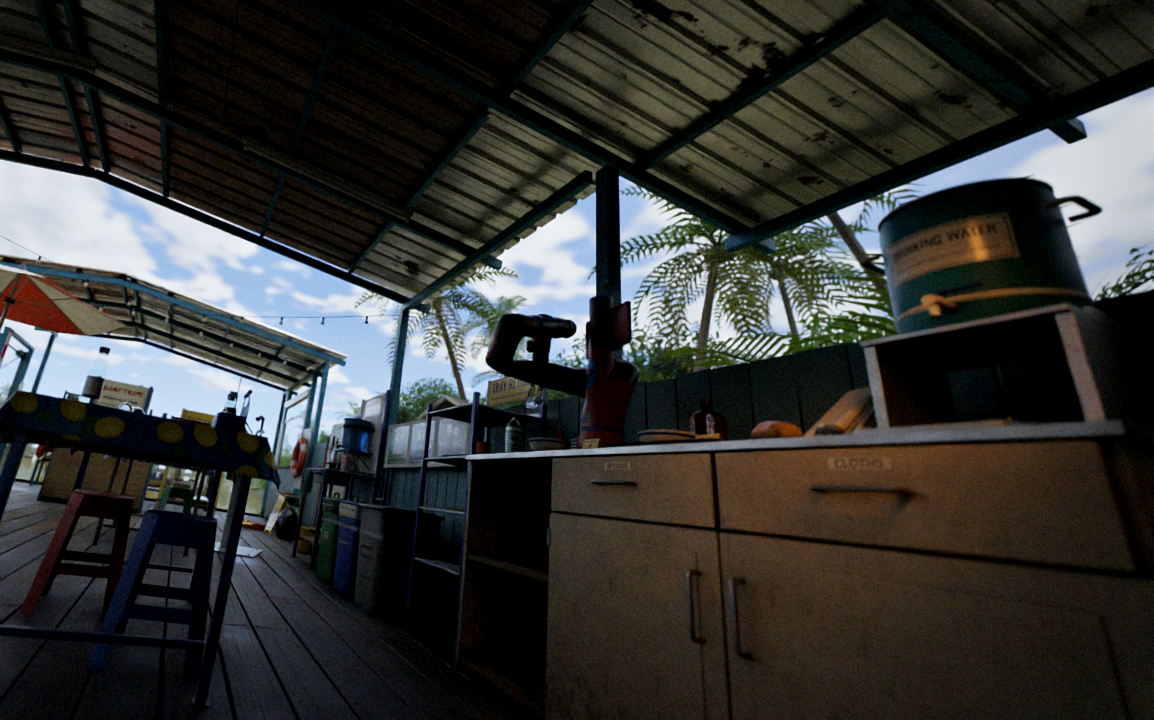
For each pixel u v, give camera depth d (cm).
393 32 239.3
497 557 205.2
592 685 130.6
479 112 269.9
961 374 119.1
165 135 353.4
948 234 102.3
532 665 194.6
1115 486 65.8
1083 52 177.5
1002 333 95.6
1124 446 66.3
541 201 320.2
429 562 241.7
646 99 235.7
